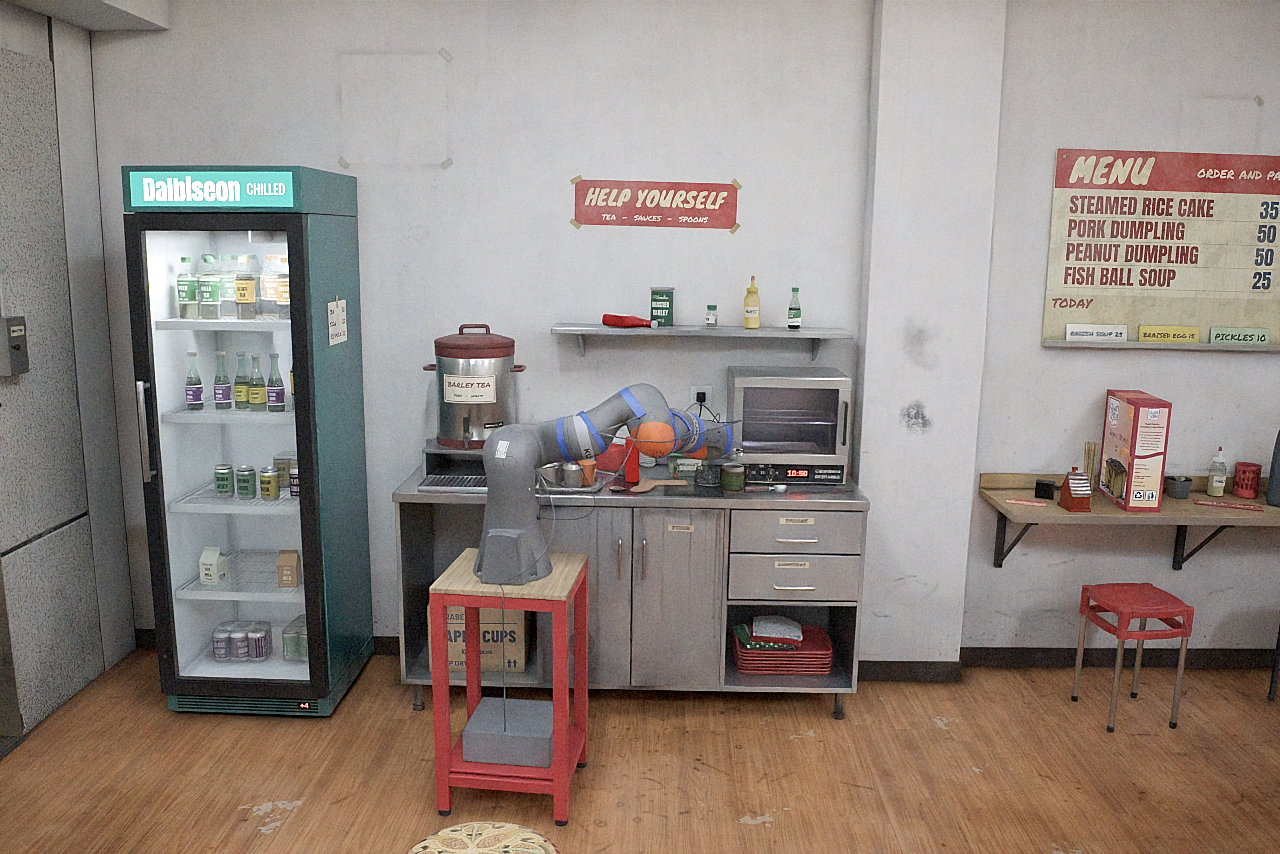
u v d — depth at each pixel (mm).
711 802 3099
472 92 3737
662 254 3838
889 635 3952
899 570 3901
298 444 3329
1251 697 3833
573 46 3701
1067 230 3781
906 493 3844
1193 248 3786
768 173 3776
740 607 4075
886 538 3878
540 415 3961
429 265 3858
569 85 3727
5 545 3286
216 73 3735
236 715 3596
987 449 3960
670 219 3811
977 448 3960
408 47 3709
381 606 4118
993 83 3560
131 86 3747
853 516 3457
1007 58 3685
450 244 3842
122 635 4054
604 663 3570
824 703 3780
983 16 3517
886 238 3667
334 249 3524
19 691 3364
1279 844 2865
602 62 3710
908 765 3330
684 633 3545
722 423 3282
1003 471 3976
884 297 3707
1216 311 3829
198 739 3415
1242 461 3954
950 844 2884
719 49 3695
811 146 3755
